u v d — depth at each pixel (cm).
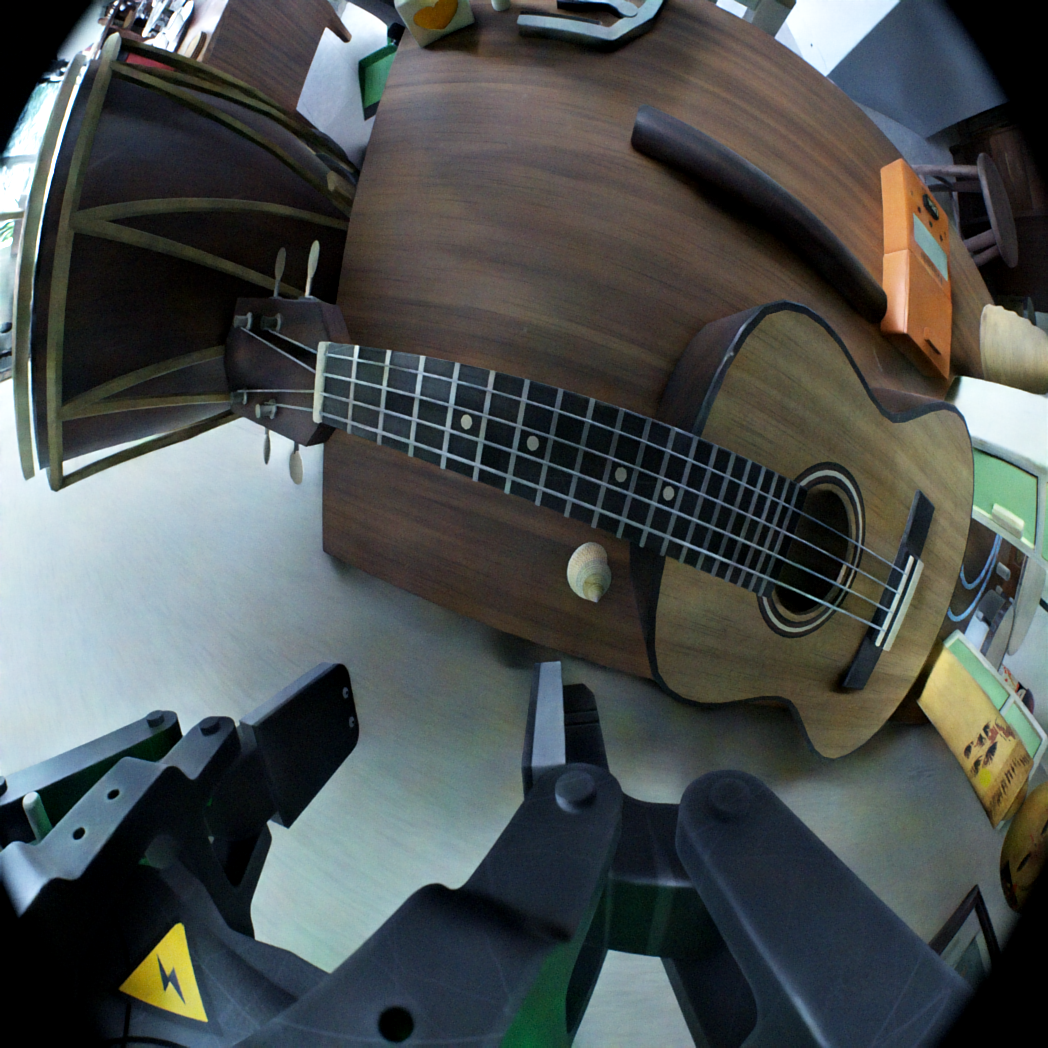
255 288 20.5
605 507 13.6
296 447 19.3
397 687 21.3
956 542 9.9
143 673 12.1
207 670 15.5
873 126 8.2
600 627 23.6
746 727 24.6
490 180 16.9
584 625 23.8
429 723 19.8
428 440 14.0
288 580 25.7
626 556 21.9
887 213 10.2
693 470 12.5
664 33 11.4
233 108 11.9
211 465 36.8
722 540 13.0
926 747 19.6
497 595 24.3
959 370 11.1
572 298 18.3
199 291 15.2
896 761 19.1
